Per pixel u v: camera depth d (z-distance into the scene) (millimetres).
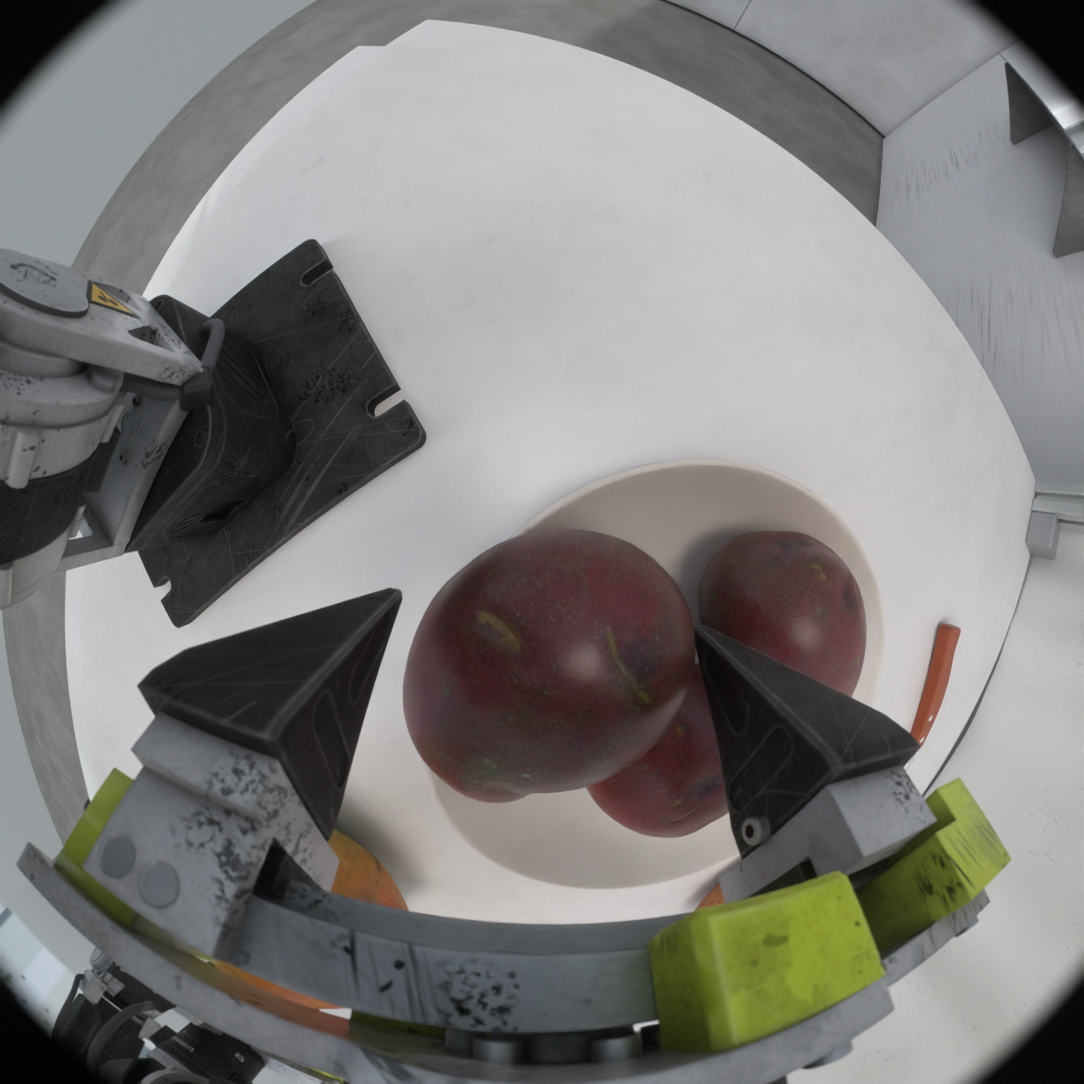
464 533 168
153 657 162
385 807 185
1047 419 275
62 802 912
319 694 51
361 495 162
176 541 121
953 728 229
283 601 165
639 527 160
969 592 205
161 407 80
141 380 66
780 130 785
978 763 202
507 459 165
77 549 68
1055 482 176
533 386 162
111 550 84
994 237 335
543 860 159
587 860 167
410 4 553
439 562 169
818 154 805
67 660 157
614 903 211
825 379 171
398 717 177
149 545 104
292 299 138
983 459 191
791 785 52
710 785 108
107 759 167
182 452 91
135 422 80
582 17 643
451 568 170
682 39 681
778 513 152
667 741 113
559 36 670
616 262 156
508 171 144
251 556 152
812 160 810
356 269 147
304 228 140
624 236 154
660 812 109
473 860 195
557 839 170
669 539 165
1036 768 131
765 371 168
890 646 200
